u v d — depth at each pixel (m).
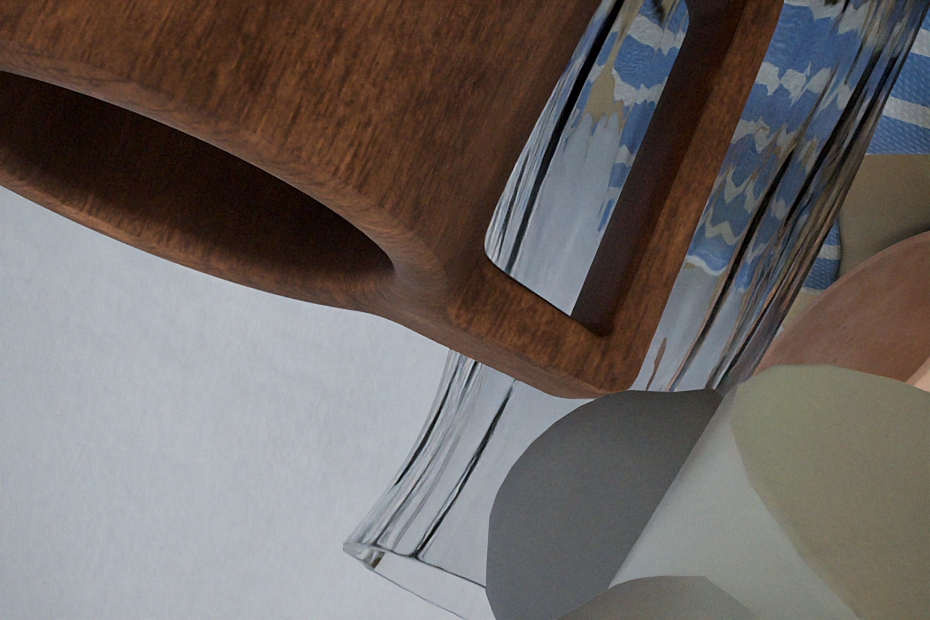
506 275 0.345
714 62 0.368
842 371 0.062
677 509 0.055
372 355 0.648
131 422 0.573
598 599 0.052
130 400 0.571
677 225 0.360
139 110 0.280
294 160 0.283
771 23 0.371
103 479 0.568
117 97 0.278
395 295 0.336
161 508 0.588
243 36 0.280
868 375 0.063
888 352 0.597
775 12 0.372
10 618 0.551
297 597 0.639
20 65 0.281
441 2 0.295
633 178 0.374
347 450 0.646
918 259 0.631
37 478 0.550
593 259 0.373
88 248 0.550
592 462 0.134
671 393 0.139
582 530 0.131
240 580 0.618
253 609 0.625
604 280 0.364
